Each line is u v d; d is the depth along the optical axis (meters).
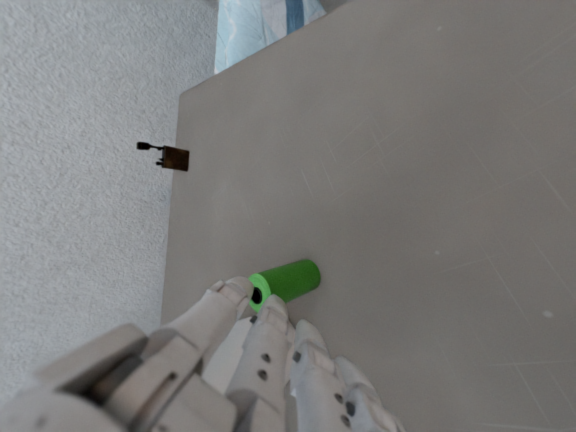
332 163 0.169
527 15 0.098
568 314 0.089
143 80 0.424
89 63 0.364
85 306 0.421
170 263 0.421
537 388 0.094
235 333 0.157
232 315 0.062
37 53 0.321
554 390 0.091
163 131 0.467
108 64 0.382
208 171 0.316
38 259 0.361
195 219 0.344
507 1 0.103
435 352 0.120
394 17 0.139
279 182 0.211
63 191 0.369
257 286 0.138
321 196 0.176
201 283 0.325
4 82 0.304
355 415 0.061
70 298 0.401
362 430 0.056
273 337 0.062
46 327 0.384
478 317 0.108
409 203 0.131
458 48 0.116
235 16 0.371
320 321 0.174
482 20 0.109
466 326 0.111
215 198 0.300
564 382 0.089
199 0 0.473
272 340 0.061
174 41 0.452
